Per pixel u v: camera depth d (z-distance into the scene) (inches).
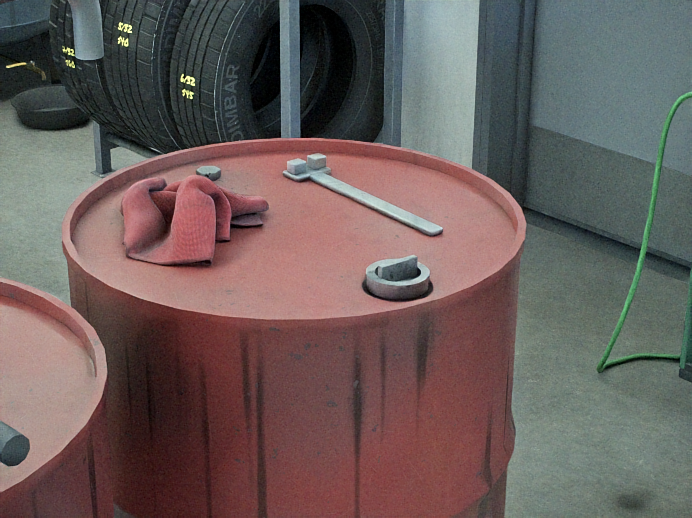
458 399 65.13
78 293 66.19
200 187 68.01
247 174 76.94
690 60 148.38
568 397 131.03
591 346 140.18
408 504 65.57
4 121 201.27
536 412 128.54
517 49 162.69
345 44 171.74
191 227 66.58
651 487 117.58
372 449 63.41
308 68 172.27
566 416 127.92
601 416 127.95
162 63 155.37
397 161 78.87
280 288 63.97
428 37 167.41
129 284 64.28
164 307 61.02
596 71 157.95
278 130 166.59
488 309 64.89
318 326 59.98
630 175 158.51
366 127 166.66
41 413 53.87
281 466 63.03
